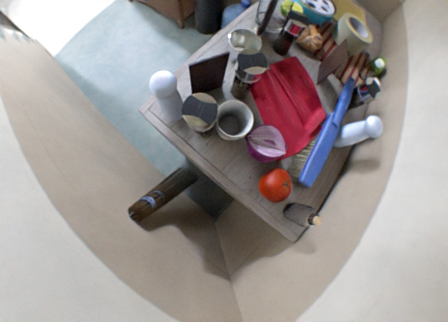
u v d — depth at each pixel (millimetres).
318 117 339
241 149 355
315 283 197
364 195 238
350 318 98
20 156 199
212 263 441
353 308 107
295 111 368
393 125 248
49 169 250
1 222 99
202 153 354
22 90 348
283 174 298
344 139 302
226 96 375
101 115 1190
